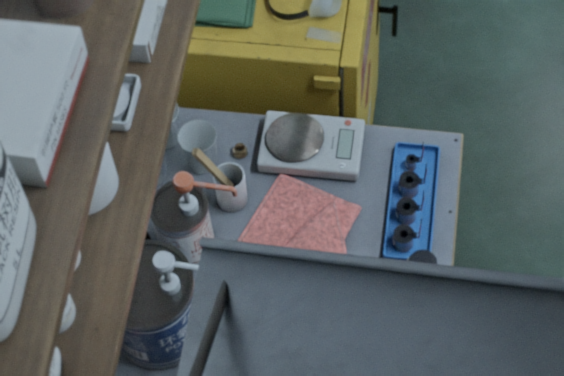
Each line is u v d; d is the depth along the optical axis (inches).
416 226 88.84
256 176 91.84
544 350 28.69
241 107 99.68
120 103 72.58
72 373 63.88
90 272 67.12
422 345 31.43
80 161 56.97
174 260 75.85
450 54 136.60
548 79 134.26
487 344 29.98
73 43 57.31
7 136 54.58
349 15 95.50
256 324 36.22
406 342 31.86
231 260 38.53
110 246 67.96
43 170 55.28
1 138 54.54
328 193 90.59
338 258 34.98
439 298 31.85
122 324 65.39
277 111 99.46
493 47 136.93
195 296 38.86
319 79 94.01
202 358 34.48
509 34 137.87
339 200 89.95
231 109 100.15
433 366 30.82
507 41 137.33
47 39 57.53
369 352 32.57
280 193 90.76
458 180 91.02
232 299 37.55
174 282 78.10
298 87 96.05
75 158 57.08
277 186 91.10
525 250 122.87
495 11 139.77
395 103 133.25
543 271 121.49
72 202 55.78
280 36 94.43
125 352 83.45
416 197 90.16
